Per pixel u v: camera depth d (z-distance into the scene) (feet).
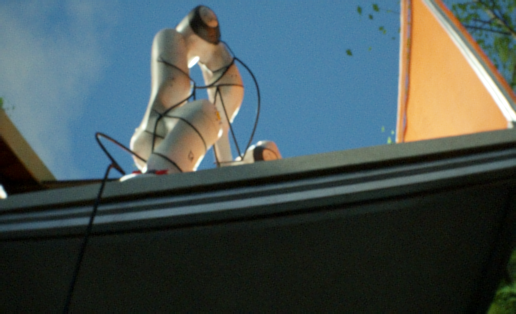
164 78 3.459
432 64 3.749
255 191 2.054
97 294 2.641
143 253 2.387
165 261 2.424
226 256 2.393
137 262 2.435
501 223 2.221
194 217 2.025
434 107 3.842
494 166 1.889
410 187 1.929
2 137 7.599
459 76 3.166
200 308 2.689
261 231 2.278
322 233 2.292
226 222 2.060
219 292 2.587
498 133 2.005
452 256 2.448
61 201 2.174
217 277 2.501
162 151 3.008
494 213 2.245
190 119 3.195
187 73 3.603
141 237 2.108
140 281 2.539
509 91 2.282
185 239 2.315
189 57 4.017
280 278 2.508
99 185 2.219
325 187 2.037
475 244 2.395
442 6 3.264
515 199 1.999
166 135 3.267
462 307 2.800
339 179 2.018
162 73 3.484
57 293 2.665
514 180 1.916
